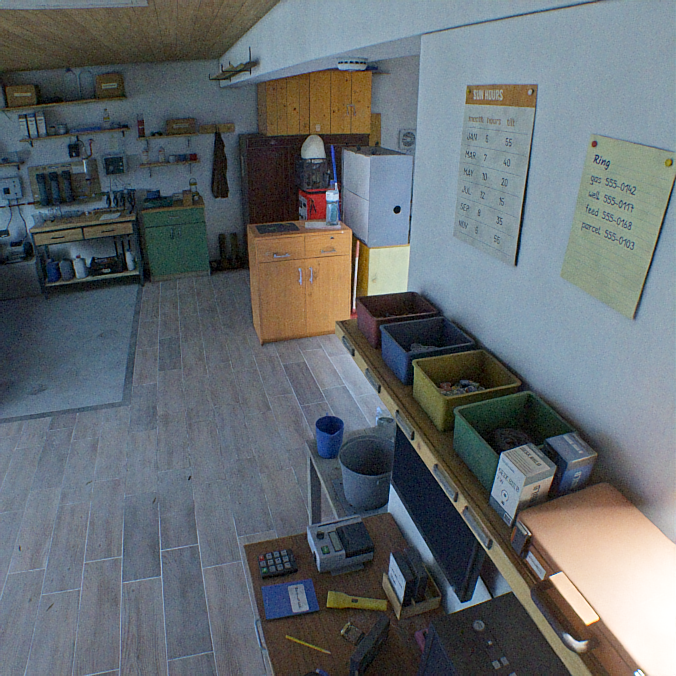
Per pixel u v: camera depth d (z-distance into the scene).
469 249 0.957
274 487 2.728
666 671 0.398
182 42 3.528
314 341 4.301
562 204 0.688
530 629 0.826
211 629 1.931
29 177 5.032
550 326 0.757
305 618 1.250
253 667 1.787
